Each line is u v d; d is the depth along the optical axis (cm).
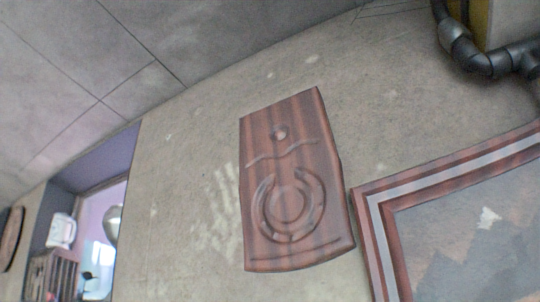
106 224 73.7
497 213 28.2
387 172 40.7
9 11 49.0
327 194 40.7
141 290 52.6
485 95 37.4
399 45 51.0
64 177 114.2
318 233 38.5
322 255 36.7
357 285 34.8
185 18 62.3
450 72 42.6
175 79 77.8
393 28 54.0
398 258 31.7
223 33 67.1
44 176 116.0
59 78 70.7
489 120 35.4
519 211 26.6
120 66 71.3
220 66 75.8
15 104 75.5
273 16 64.2
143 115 88.5
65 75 70.3
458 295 26.4
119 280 57.3
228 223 50.6
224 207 52.9
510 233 26.2
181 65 74.0
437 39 47.1
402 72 47.8
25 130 87.1
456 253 29.0
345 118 49.3
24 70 65.3
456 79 41.4
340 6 62.5
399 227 34.5
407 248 32.6
